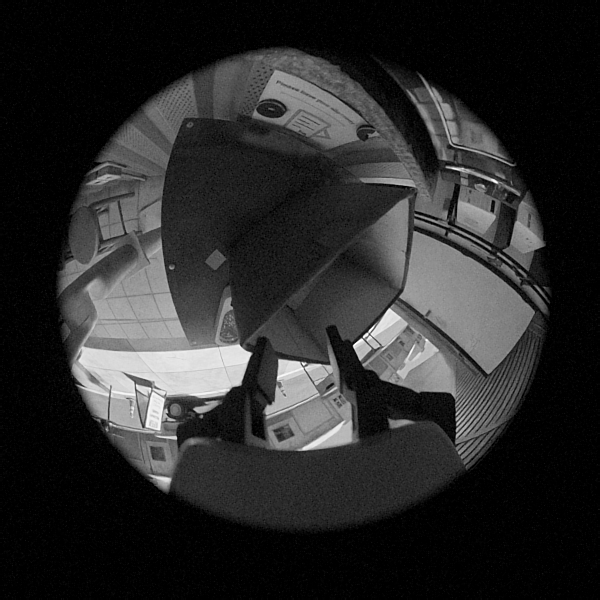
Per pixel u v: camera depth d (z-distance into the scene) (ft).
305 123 0.523
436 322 2.890
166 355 3.319
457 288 2.311
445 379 3.210
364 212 0.385
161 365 3.321
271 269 0.447
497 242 0.882
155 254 1.988
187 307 1.015
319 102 0.286
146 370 2.879
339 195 0.558
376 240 0.818
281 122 0.524
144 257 0.805
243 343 0.345
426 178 0.590
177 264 0.796
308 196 0.769
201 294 1.043
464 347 1.970
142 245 0.797
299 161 0.823
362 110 0.236
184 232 0.717
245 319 0.381
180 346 3.554
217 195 0.712
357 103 0.197
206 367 4.792
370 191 0.458
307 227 0.497
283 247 0.493
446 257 2.528
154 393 2.964
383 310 0.983
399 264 0.793
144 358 2.689
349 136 0.584
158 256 2.038
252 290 0.442
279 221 0.708
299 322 1.260
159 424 2.098
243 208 0.869
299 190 0.989
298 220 0.581
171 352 3.413
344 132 0.551
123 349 1.925
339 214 0.446
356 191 0.511
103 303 1.128
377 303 1.040
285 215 0.725
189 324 1.104
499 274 1.085
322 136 0.671
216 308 1.201
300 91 0.204
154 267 2.096
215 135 0.413
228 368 5.607
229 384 6.535
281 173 0.834
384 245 0.786
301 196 0.852
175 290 0.876
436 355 6.171
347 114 0.349
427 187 0.672
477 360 1.480
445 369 3.868
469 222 1.499
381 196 0.398
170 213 0.580
